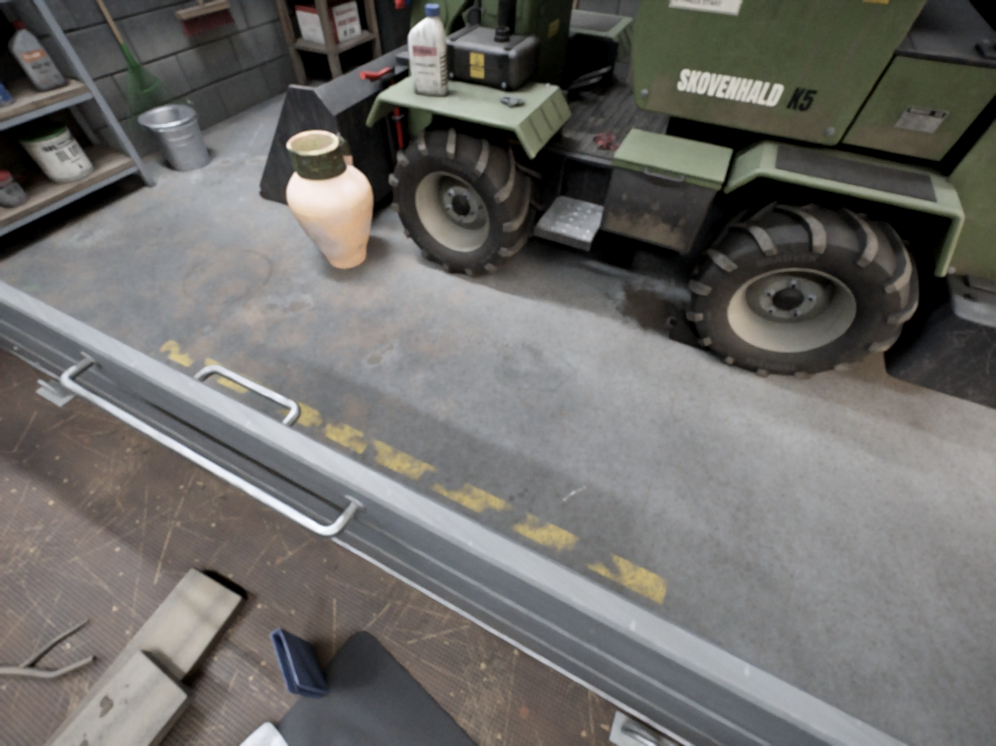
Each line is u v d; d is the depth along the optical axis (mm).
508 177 1501
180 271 1912
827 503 1276
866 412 1481
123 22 2267
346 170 1668
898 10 968
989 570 1164
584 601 327
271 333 1683
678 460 1359
